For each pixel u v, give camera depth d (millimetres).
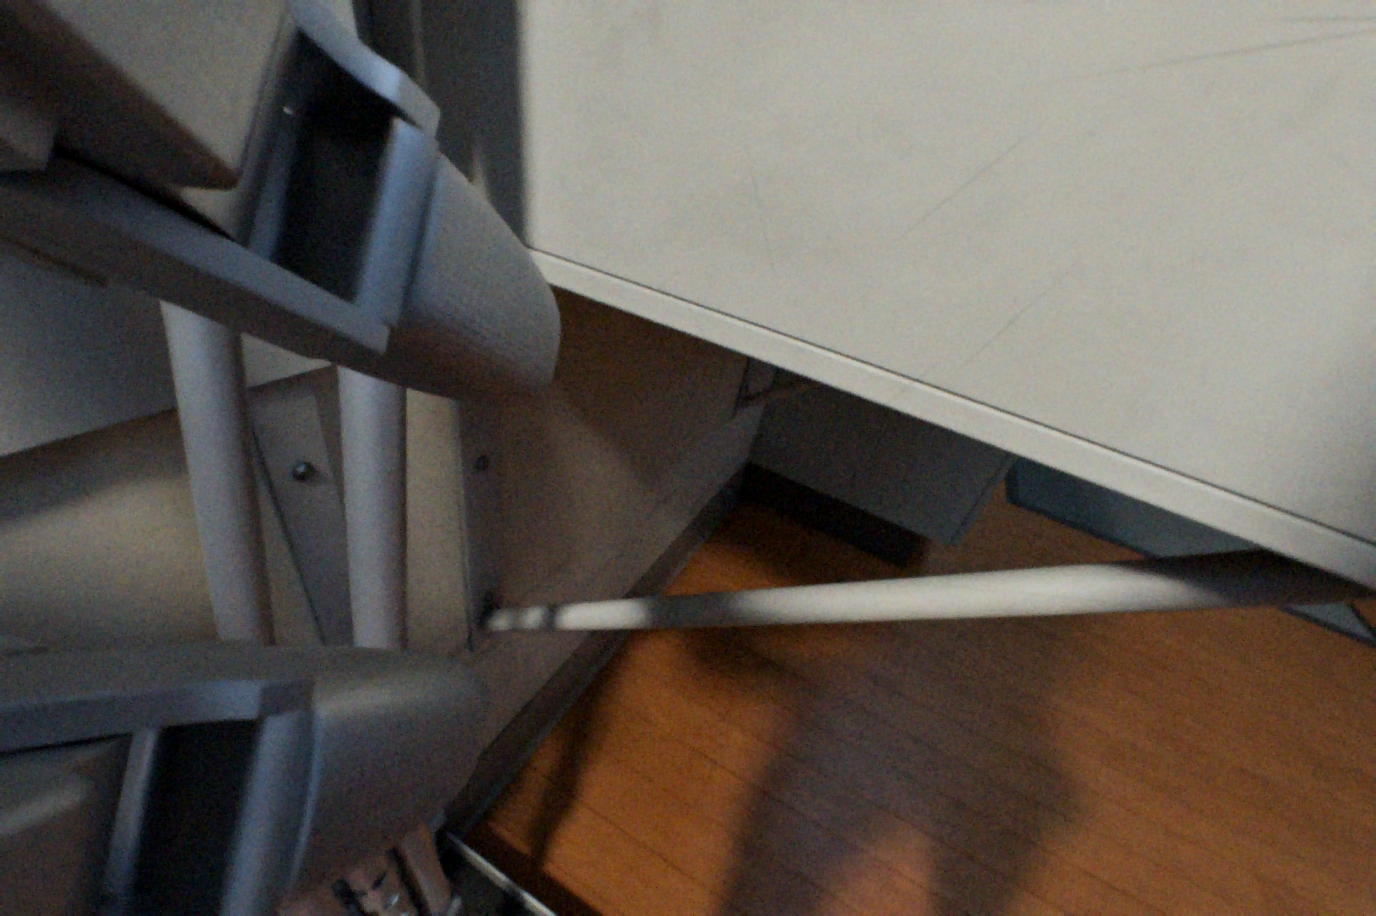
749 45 151
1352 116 107
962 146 140
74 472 182
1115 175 129
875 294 166
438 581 398
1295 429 134
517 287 64
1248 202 120
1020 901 678
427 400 315
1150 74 118
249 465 181
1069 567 224
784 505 1290
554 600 607
